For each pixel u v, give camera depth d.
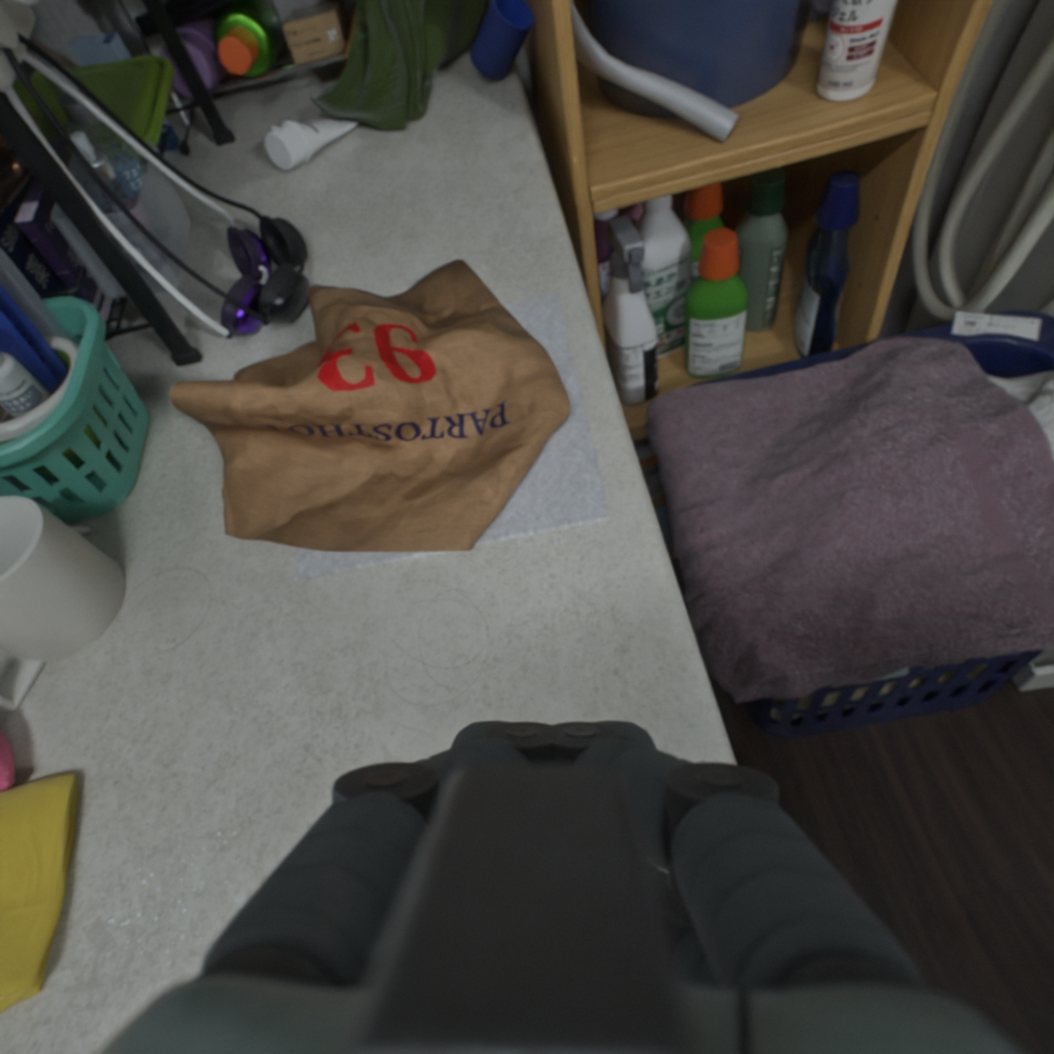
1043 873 0.967
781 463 0.834
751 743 1.110
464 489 0.455
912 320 1.277
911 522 0.756
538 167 0.683
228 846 0.379
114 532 0.518
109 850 0.390
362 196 0.709
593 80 0.843
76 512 0.518
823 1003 0.060
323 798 0.384
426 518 0.453
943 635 0.697
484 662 0.410
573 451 0.479
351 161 0.750
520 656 0.408
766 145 0.717
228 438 0.518
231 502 0.497
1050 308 0.901
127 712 0.435
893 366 0.855
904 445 0.777
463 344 0.497
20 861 0.382
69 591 0.442
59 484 0.491
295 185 0.743
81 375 0.479
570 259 0.601
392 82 0.772
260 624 0.452
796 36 0.742
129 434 0.541
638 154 0.744
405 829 0.110
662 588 0.416
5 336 0.490
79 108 0.535
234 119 0.849
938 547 0.749
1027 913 0.948
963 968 0.928
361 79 0.783
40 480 0.483
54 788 0.401
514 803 0.051
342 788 0.122
